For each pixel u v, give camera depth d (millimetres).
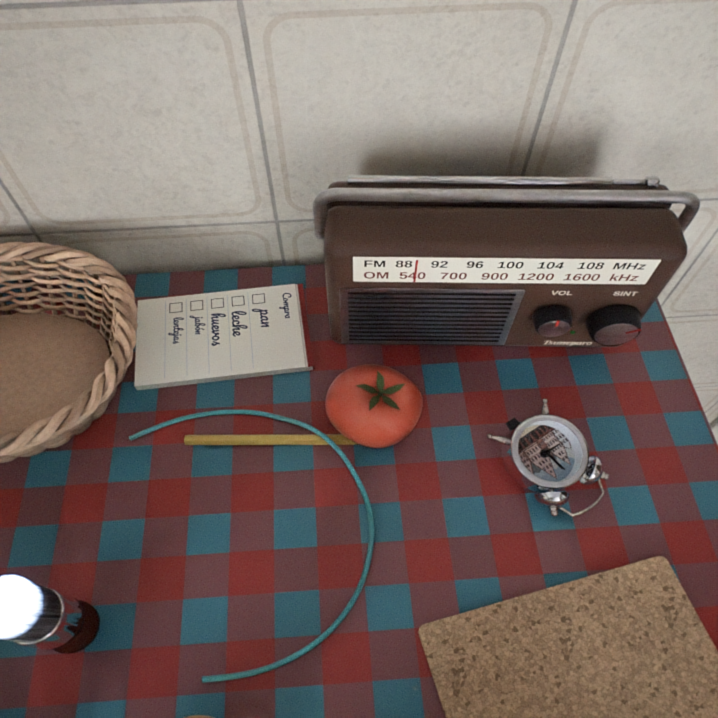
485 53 420
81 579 436
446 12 394
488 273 439
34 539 451
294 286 562
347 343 527
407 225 431
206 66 415
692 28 414
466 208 440
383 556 444
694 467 478
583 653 407
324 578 436
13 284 529
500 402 508
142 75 417
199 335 534
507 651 408
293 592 431
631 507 462
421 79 434
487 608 422
